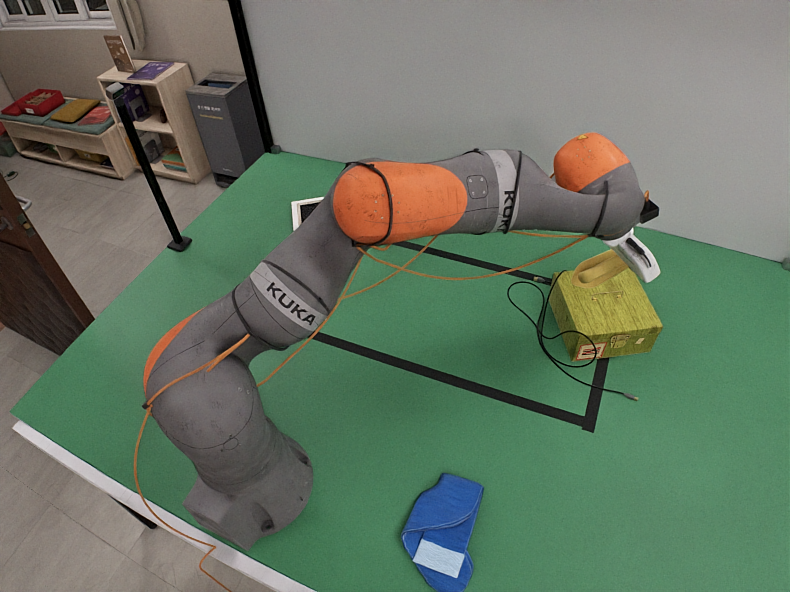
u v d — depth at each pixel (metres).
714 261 1.468
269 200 1.808
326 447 1.157
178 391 0.759
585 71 1.336
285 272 0.773
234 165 3.180
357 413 1.212
